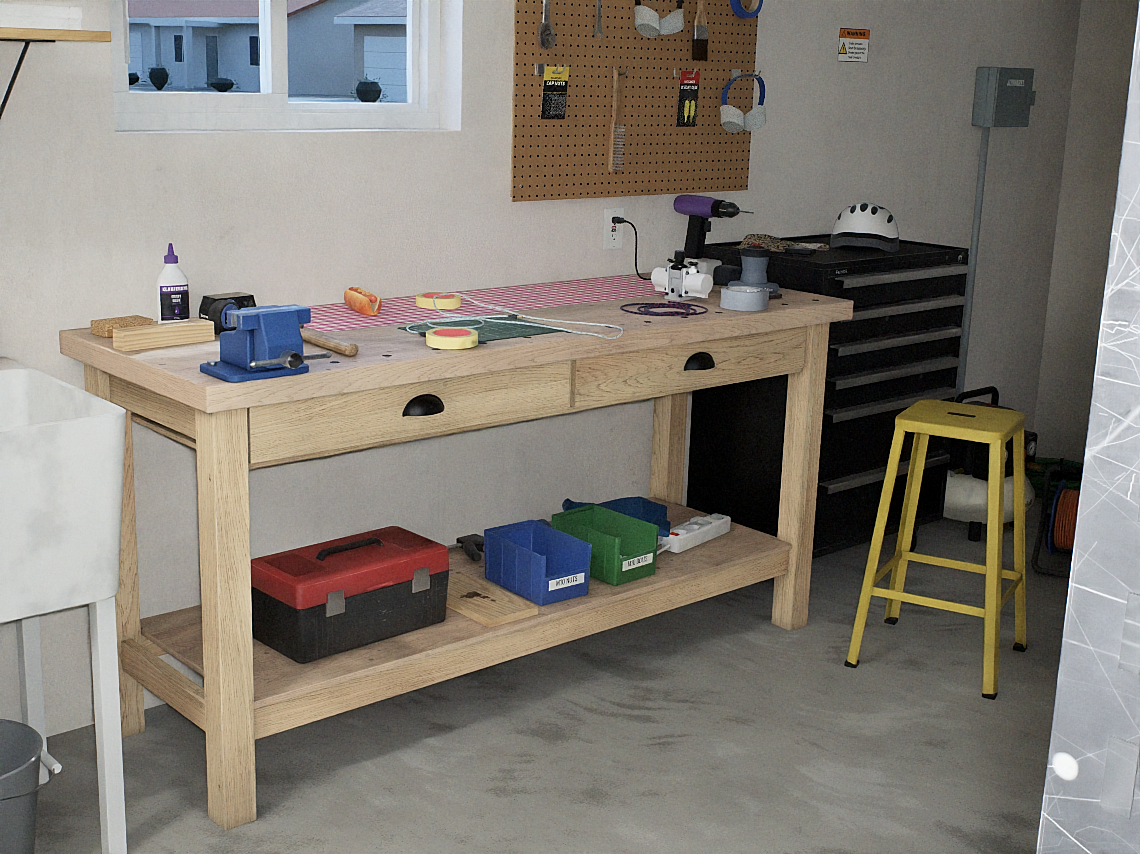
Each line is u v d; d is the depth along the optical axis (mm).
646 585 3522
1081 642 366
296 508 3497
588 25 3766
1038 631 3971
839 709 3447
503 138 3687
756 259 3668
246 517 2710
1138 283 341
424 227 3580
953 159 4999
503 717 3349
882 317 4105
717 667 3666
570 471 4082
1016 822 2952
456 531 3848
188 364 2723
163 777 3024
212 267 3221
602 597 3433
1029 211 5385
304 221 3352
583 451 4100
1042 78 5264
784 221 4475
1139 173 338
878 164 4728
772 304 3629
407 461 3692
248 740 2815
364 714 3342
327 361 2789
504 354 2989
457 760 3137
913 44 4723
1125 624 356
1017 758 3228
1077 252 5480
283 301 3358
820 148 4518
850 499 4180
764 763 3168
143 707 3206
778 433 4090
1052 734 376
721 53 4111
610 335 3180
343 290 3460
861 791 3058
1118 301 346
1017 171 5278
